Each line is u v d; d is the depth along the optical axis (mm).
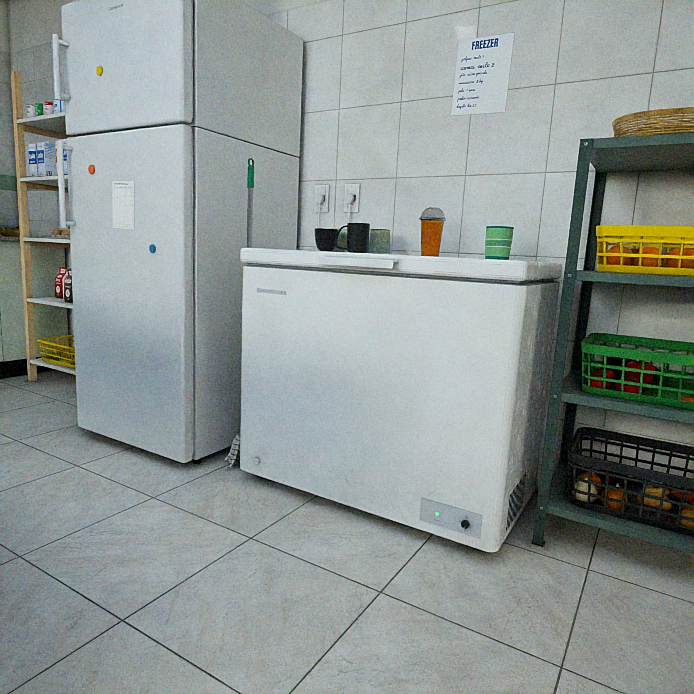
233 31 1971
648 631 1289
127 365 2149
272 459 1920
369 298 1628
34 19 3390
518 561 1563
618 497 1578
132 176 1994
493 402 1463
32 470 2016
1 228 3334
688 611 1372
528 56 1887
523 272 1377
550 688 1101
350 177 2322
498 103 1959
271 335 1851
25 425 2497
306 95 2389
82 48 2055
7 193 3667
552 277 1706
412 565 1516
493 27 1937
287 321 1807
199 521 1702
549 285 1670
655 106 1708
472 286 1454
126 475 2013
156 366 2055
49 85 3379
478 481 1515
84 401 2341
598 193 1819
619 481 1754
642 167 1676
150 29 1851
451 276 1487
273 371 1867
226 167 2031
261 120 2161
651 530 1501
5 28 3531
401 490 1652
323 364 1750
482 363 1466
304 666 1127
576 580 1483
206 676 1088
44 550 1501
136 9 1875
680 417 1415
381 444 1670
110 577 1395
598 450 1861
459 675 1123
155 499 1834
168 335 1997
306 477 1847
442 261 1487
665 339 1772
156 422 2097
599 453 1852
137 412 2153
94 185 2120
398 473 1650
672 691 1109
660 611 1366
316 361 1763
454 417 1529
